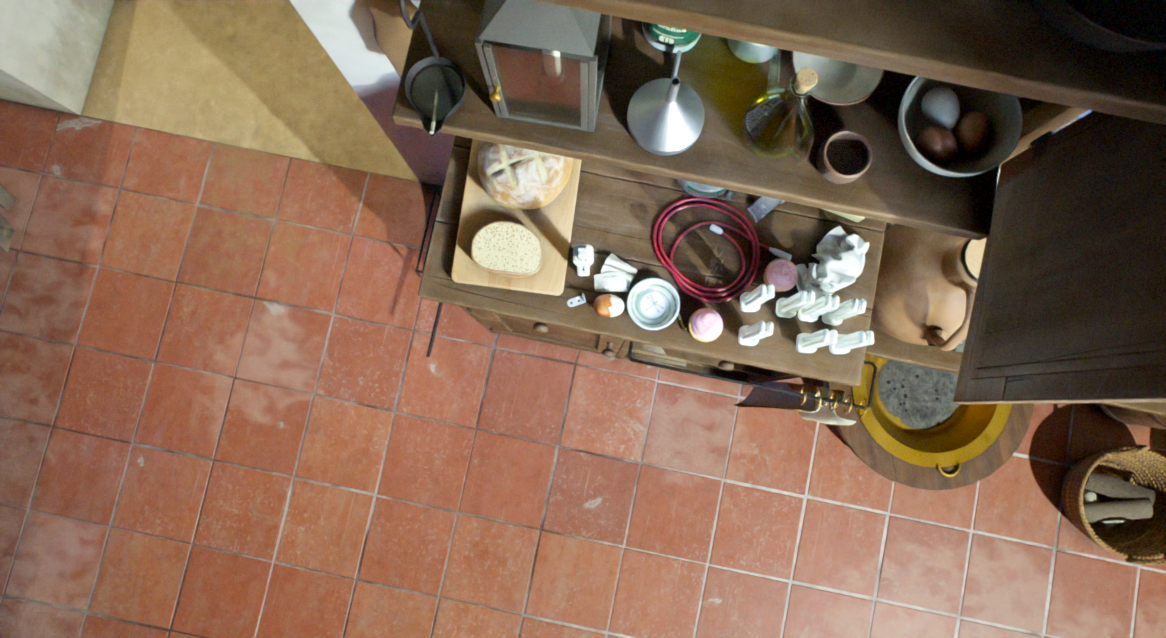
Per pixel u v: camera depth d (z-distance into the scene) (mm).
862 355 1380
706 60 984
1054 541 2187
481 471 2202
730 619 2159
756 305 1329
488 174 1325
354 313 2252
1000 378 1039
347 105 2322
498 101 876
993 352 1067
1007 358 1026
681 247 1401
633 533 2185
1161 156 823
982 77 591
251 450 2207
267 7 2356
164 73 2331
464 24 988
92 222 2280
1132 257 827
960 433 2161
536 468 2204
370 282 2262
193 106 2320
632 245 1401
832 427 2219
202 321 2248
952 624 2160
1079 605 2167
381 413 2219
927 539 2185
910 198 965
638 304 1379
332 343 2242
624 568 2173
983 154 940
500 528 2185
